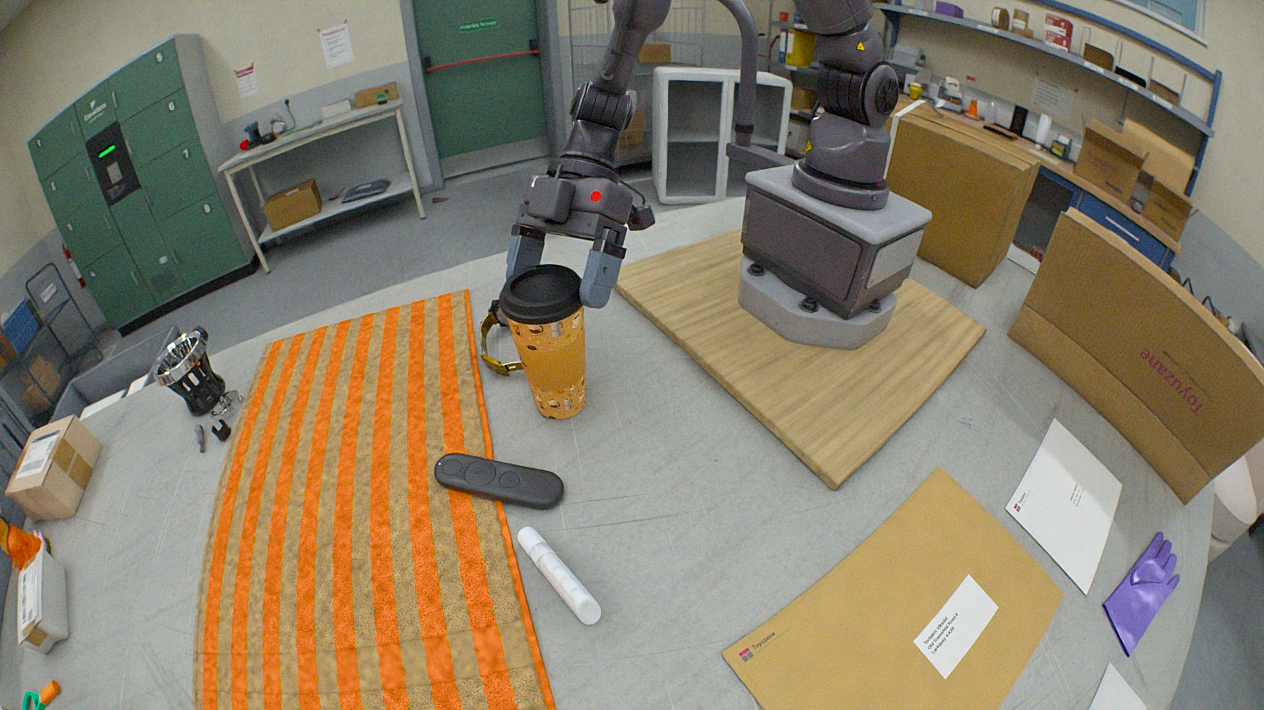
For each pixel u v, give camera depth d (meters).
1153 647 0.150
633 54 0.336
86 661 0.155
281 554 0.338
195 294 2.264
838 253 0.463
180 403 0.497
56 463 0.283
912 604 0.294
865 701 0.239
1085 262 0.376
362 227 2.828
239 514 0.365
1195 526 0.219
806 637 0.291
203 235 2.066
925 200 0.693
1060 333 0.468
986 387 0.486
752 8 3.306
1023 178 0.523
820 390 0.481
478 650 0.292
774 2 3.172
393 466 0.430
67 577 0.222
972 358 0.531
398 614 0.310
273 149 2.013
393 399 0.504
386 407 0.494
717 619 0.315
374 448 0.447
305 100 2.309
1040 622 0.242
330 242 2.693
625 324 0.607
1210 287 0.852
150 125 1.443
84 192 1.307
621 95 0.371
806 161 0.483
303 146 2.502
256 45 1.859
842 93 0.396
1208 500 0.231
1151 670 0.132
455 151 3.308
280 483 0.403
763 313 0.566
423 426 0.473
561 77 3.108
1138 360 0.332
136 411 0.478
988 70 1.840
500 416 0.489
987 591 0.284
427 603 0.320
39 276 1.333
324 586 0.320
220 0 1.486
